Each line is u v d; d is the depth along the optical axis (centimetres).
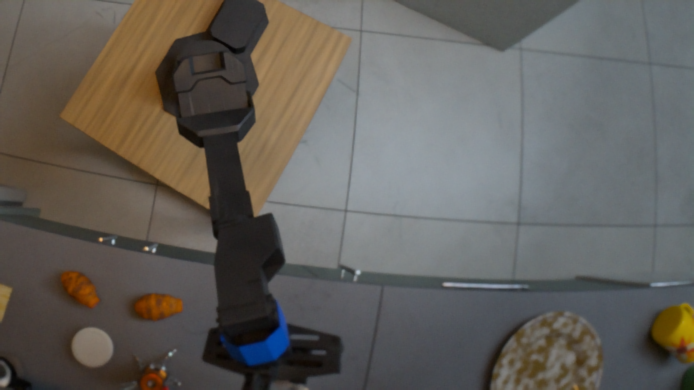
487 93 171.9
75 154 191.0
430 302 78.7
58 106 198.9
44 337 88.0
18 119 199.5
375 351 77.4
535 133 162.6
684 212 135.7
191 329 84.8
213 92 69.2
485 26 168.8
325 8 195.4
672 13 164.3
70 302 89.9
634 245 137.5
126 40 118.8
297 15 114.2
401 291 80.6
